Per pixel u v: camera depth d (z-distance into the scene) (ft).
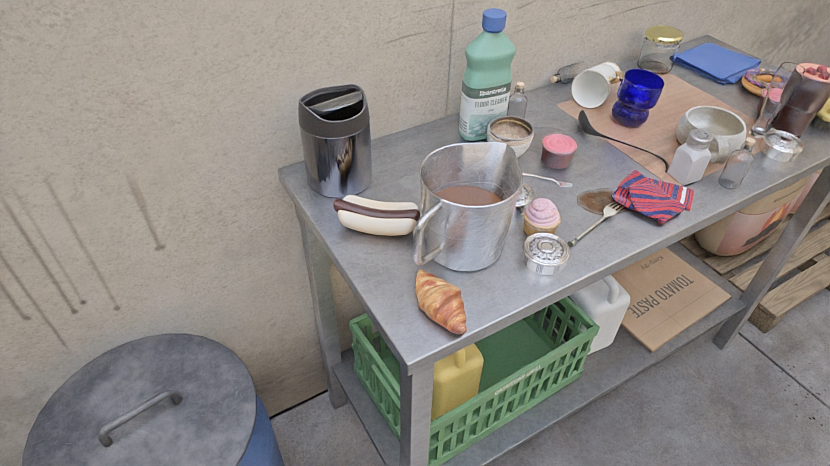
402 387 3.025
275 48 3.138
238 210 3.688
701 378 5.753
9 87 2.595
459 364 4.080
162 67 2.889
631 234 3.210
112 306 3.642
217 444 3.096
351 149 3.179
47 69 2.629
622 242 3.162
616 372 4.950
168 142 3.154
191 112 3.116
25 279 3.218
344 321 5.034
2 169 2.796
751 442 5.268
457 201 3.042
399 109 3.863
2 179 2.824
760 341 6.096
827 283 6.307
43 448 3.063
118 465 3.004
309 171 3.342
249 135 3.390
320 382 5.440
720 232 6.246
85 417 3.197
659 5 4.595
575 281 2.948
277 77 3.252
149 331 3.933
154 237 3.486
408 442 3.329
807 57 6.502
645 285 5.632
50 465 2.998
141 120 3.001
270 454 3.507
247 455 3.247
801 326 6.251
